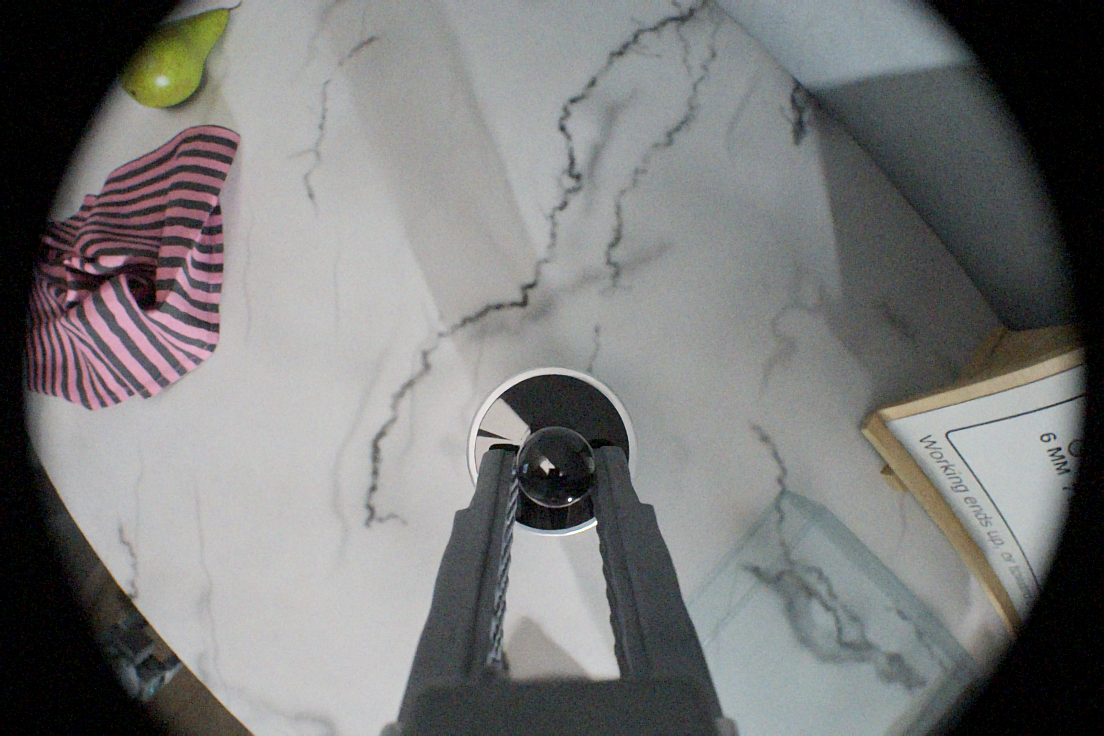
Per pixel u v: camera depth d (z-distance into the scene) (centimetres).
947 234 29.5
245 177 28.6
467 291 28.9
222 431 28.0
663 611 9.1
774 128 30.1
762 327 29.6
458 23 29.4
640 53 29.8
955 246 29.6
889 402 29.8
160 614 27.4
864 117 28.3
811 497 29.4
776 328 29.6
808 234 29.9
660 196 29.6
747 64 30.1
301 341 28.4
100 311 23.2
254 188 28.6
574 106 29.5
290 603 27.9
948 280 30.3
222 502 27.9
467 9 29.5
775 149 30.0
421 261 28.9
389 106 29.1
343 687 27.8
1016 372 20.2
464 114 29.2
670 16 30.0
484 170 29.2
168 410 27.9
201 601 27.6
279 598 27.8
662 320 29.3
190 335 26.0
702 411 29.3
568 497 13.2
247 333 28.3
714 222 29.7
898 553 29.5
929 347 30.0
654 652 8.2
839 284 29.9
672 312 29.4
